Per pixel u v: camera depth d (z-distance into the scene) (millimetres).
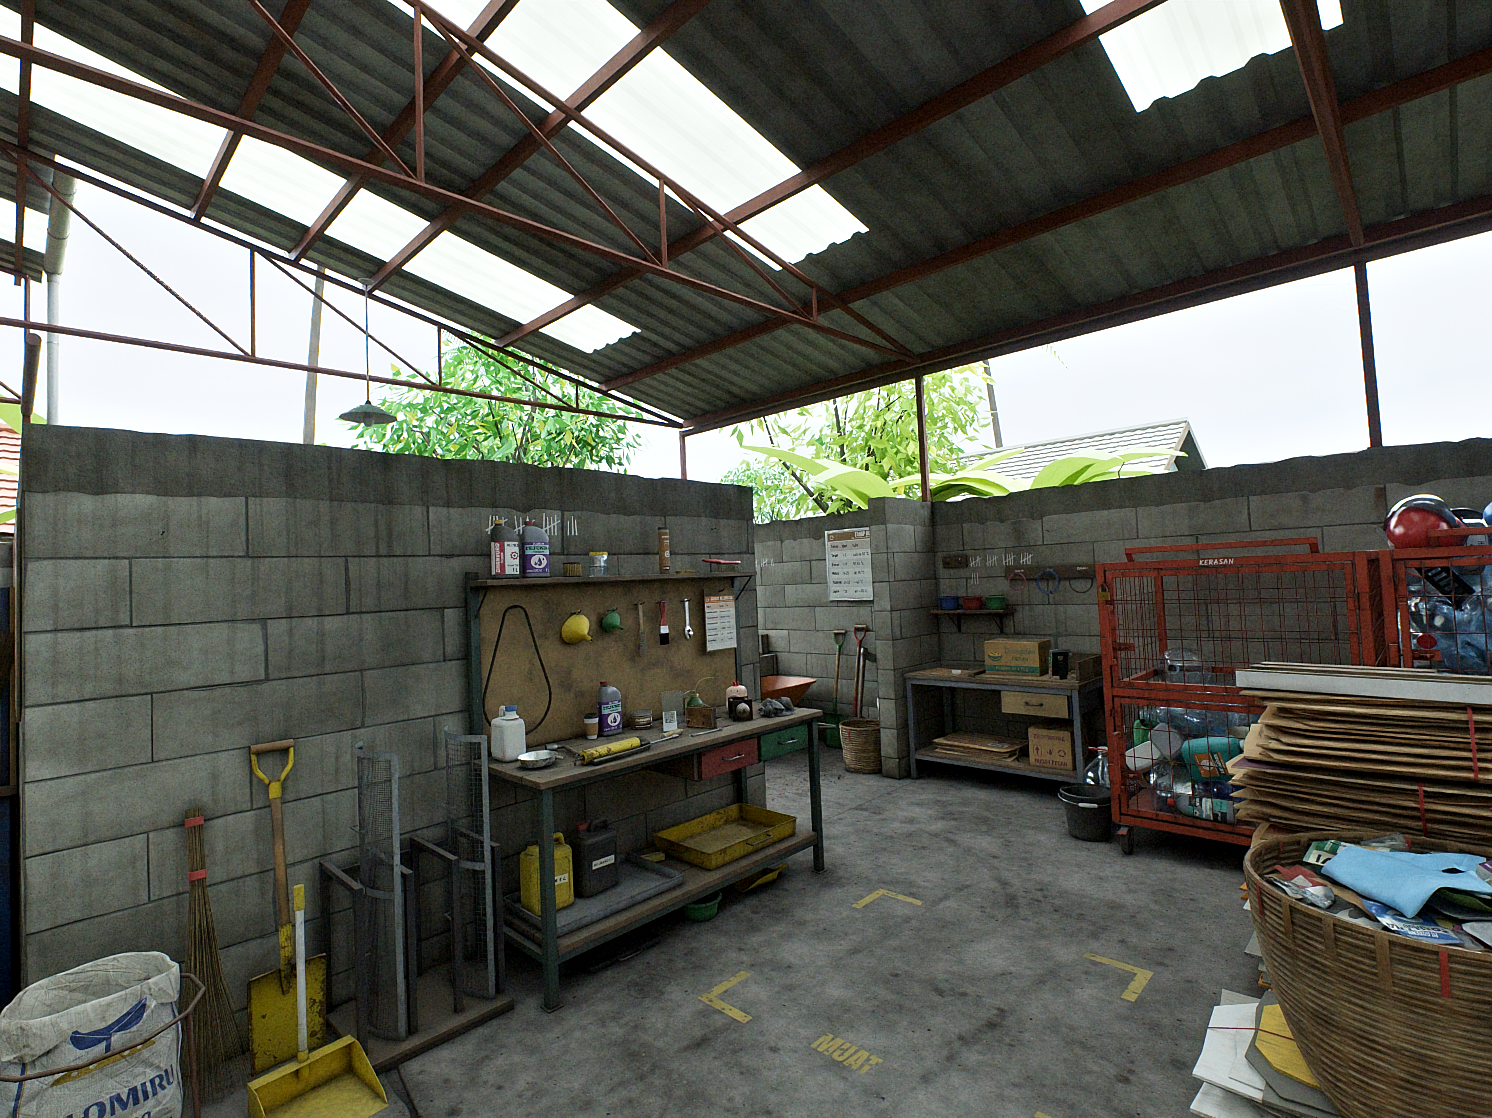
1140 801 3847
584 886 2961
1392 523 3004
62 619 2104
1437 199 3772
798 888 3435
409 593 2820
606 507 3509
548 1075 2184
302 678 2541
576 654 3300
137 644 2223
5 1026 1606
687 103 3614
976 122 3559
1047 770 4521
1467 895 1602
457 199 3121
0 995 2550
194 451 2357
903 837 4037
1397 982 1447
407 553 2826
